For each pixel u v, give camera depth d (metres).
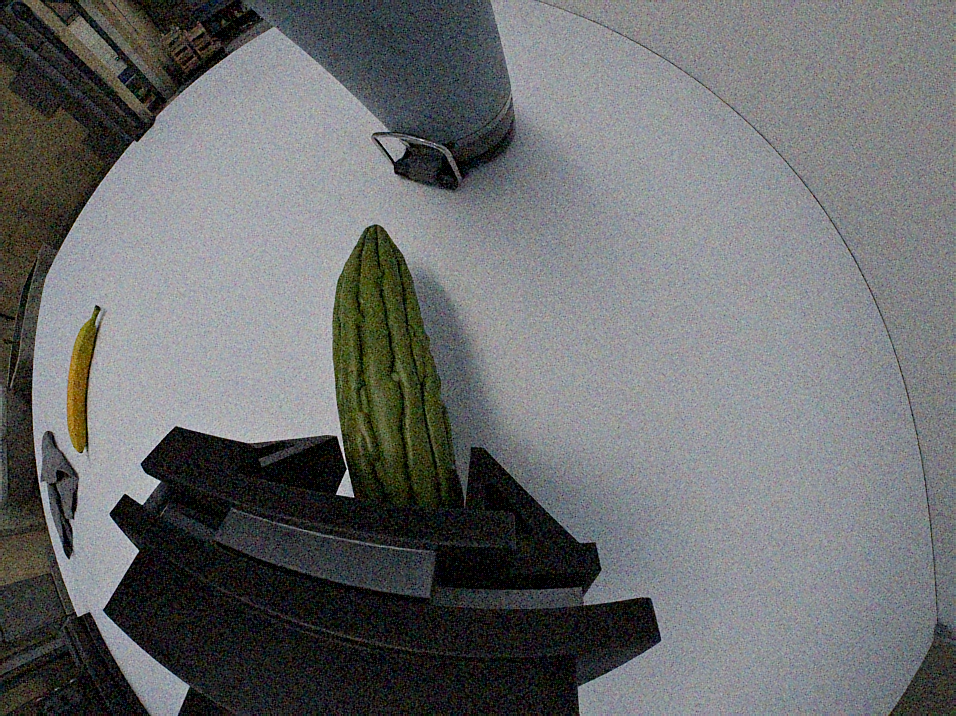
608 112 0.200
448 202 0.187
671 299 0.169
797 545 0.131
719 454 0.151
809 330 0.159
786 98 0.134
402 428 0.093
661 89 0.209
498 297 0.173
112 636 0.122
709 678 0.115
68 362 0.200
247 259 0.190
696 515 0.145
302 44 0.062
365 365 0.095
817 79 0.087
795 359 0.157
